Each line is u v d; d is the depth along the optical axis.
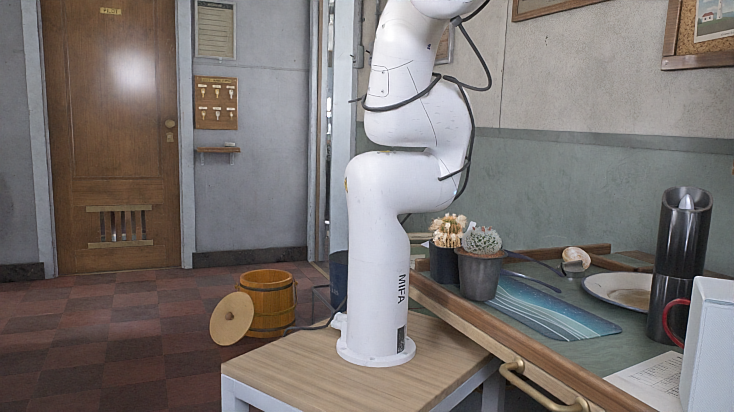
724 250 1.110
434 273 0.995
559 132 1.529
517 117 1.703
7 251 3.206
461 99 0.758
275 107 3.672
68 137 3.265
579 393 0.605
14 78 3.076
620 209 1.348
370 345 0.808
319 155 3.772
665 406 0.577
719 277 1.085
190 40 3.390
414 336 0.915
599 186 1.407
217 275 3.490
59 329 2.557
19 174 3.164
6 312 2.747
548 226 1.590
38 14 3.080
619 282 1.002
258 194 3.727
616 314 0.856
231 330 2.443
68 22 3.167
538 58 1.604
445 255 0.961
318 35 3.637
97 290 3.126
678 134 1.196
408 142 0.756
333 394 0.715
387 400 0.704
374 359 0.806
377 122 0.737
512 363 0.690
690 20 1.148
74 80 3.228
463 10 0.603
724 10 1.080
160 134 3.457
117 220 3.448
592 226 1.434
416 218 2.356
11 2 3.012
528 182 1.665
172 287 3.222
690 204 0.724
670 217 0.721
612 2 1.349
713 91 1.120
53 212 3.281
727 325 0.511
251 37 3.536
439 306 0.883
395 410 0.680
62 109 3.229
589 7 1.417
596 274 1.011
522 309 0.859
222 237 3.681
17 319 2.660
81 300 2.954
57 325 2.603
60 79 3.199
